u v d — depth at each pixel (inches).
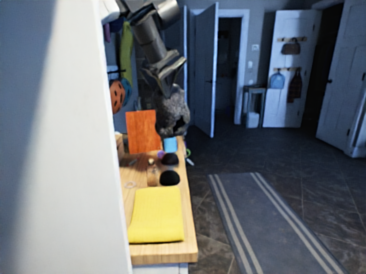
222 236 59.31
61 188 13.55
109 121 12.24
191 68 155.31
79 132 12.33
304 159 106.29
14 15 10.20
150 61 21.55
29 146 12.50
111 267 16.05
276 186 83.20
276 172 93.99
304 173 92.70
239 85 161.02
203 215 67.81
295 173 92.83
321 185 83.33
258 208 70.39
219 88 221.60
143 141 38.69
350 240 57.17
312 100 163.02
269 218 65.72
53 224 14.48
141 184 28.69
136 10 17.73
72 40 10.67
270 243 56.49
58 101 11.67
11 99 11.54
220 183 85.70
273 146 123.79
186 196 25.92
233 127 162.48
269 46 152.74
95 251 15.45
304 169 96.21
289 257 52.25
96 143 12.60
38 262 15.60
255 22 147.06
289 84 147.85
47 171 13.10
